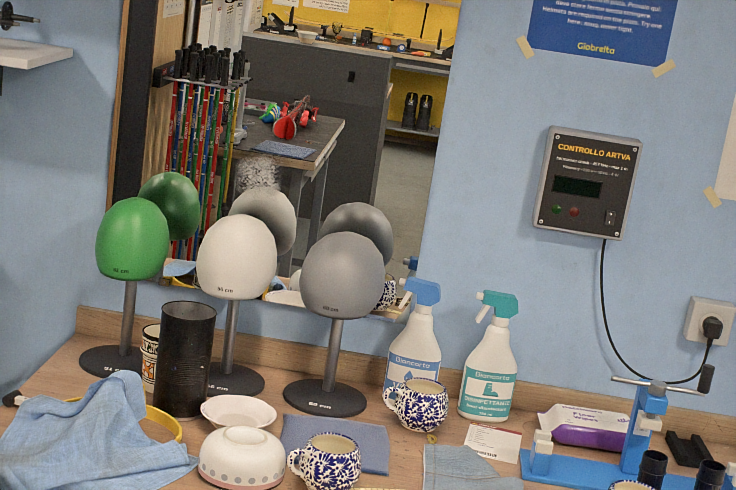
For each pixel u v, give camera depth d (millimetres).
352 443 1867
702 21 2099
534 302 2272
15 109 2264
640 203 2200
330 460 1803
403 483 1924
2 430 1893
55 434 1867
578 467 2065
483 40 2145
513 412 2295
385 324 2314
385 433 2096
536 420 2273
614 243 2226
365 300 2075
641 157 2176
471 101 2178
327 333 2330
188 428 2006
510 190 2217
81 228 2318
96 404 1856
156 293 2341
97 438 1826
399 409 2128
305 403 2163
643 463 1903
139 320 2337
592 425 2163
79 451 1822
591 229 2166
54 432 1871
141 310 2354
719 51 2111
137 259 2092
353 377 2327
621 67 2135
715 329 2178
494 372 2194
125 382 1901
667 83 2135
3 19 2034
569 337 2285
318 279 2059
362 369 2321
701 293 2236
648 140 2166
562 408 2217
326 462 1803
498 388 2204
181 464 1859
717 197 2181
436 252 2263
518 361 2309
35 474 1765
